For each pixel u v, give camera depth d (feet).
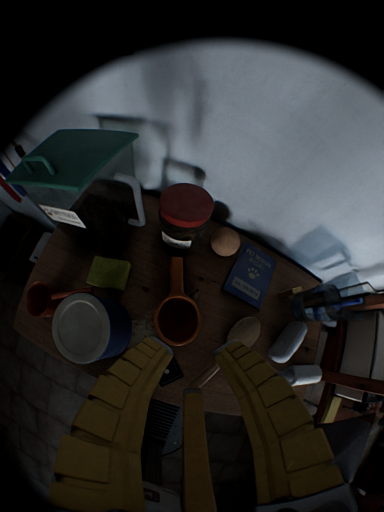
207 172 0.815
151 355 0.269
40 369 2.123
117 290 0.889
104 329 0.547
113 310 0.642
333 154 0.454
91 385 2.575
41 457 1.456
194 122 0.494
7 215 1.412
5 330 1.787
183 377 0.963
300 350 1.304
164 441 2.219
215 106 0.398
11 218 1.510
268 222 1.101
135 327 0.908
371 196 0.537
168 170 0.841
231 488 3.082
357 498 5.347
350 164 0.453
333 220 0.833
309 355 1.336
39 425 1.753
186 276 1.064
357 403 1.619
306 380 1.091
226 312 1.123
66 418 2.147
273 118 0.402
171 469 2.744
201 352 1.026
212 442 3.233
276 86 0.252
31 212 1.572
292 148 0.519
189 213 0.690
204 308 1.075
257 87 0.276
